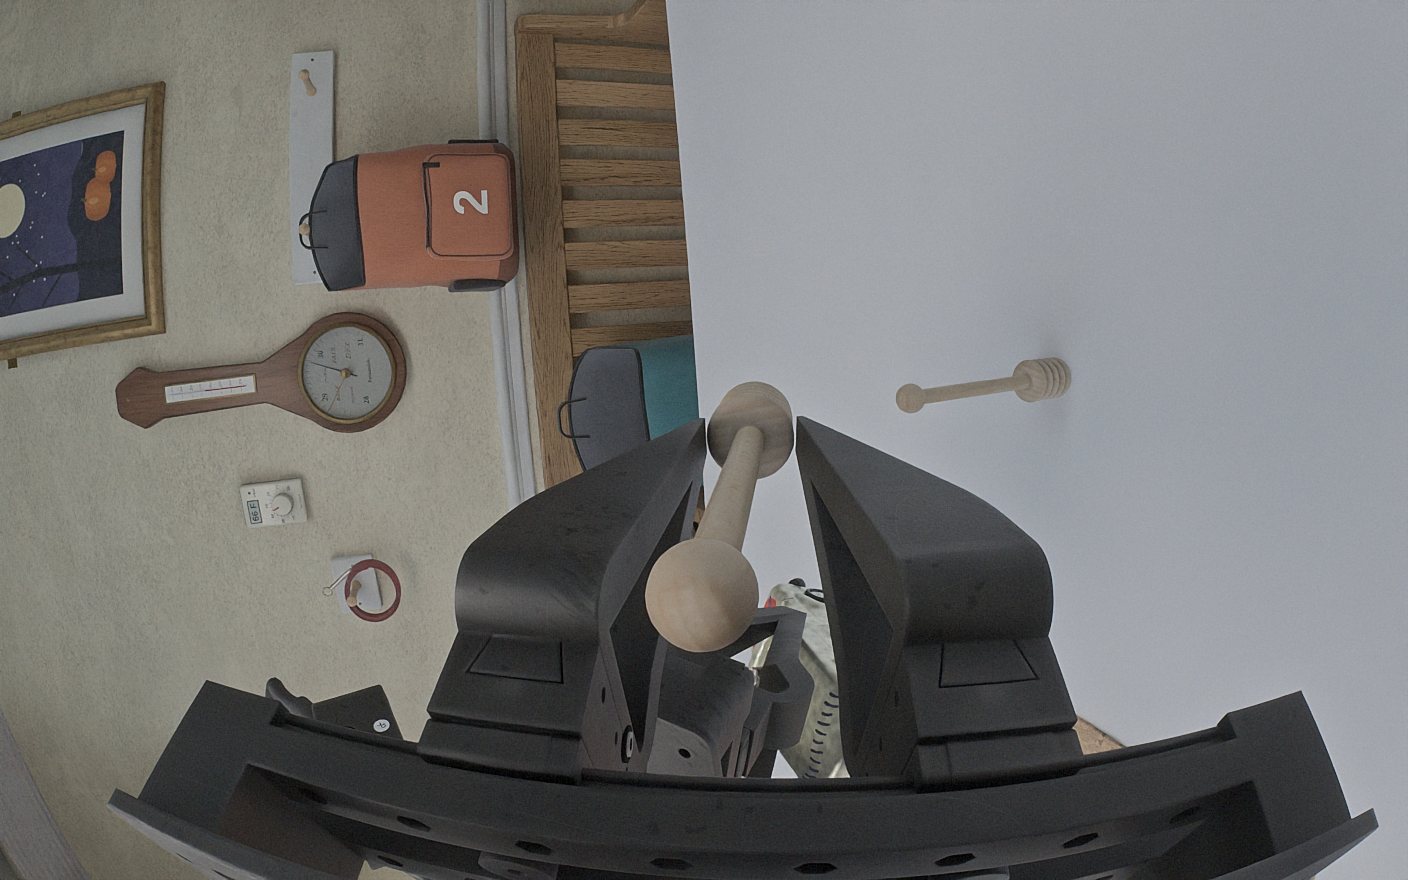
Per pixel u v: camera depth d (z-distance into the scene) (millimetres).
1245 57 152
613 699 80
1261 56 145
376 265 964
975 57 288
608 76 1264
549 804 57
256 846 58
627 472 107
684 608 60
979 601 65
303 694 1157
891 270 386
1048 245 270
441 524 1240
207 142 987
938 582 67
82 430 945
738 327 597
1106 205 235
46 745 910
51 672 924
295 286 1090
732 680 129
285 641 1137
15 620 886
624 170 1248
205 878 1071
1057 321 272
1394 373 118
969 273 324
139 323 960
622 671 102
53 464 921
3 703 862
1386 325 120
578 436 1133
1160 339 219
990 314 313
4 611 873
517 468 1269
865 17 362
